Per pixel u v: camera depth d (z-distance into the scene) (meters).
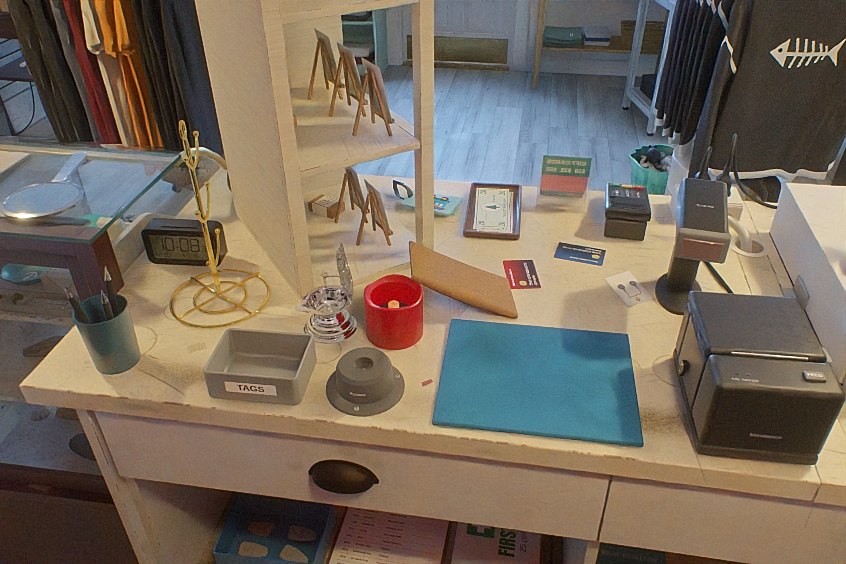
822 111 2.366
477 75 5.215
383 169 3.938
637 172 3.298
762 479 0.846
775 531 0.914
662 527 0.947
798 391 0.788
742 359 0.830
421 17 0.979
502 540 1.331
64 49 2.360
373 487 1.001
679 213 1.006
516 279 1.177
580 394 0.944
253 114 1.037
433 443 0.907
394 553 1.390
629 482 0.907
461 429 0.904
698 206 1.003
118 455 1.056
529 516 0.981
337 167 1.032
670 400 0.945
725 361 0.827
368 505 1.027
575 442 0.885
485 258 1.233
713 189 1.031
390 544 1.406
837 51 2.280
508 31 5.220
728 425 0.827
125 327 0.967
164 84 2.344
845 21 2.212
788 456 0.844
